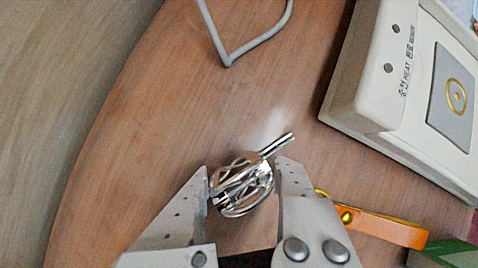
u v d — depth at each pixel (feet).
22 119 0.265
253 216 0.417
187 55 0.447
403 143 0.339
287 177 0.271
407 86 0.293
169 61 0.442
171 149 0.420
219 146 0.429
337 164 0.444
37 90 0.277
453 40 0.463
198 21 0.459
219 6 0.467
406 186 0.452
